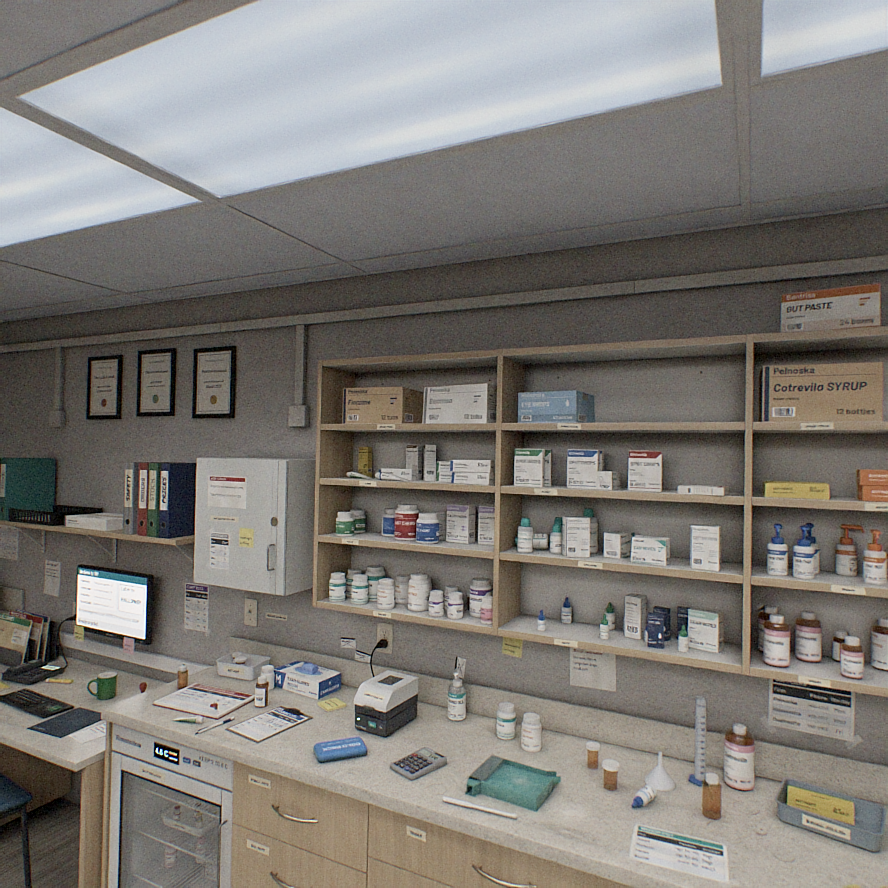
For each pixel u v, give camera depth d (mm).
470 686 2215
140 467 2658
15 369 3519
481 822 1556
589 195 1700
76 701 2674
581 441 2076
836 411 1595
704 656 1731
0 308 3255
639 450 1992
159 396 2981
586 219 1873
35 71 1176
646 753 1937
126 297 2962
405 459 2373
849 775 1710
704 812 1601
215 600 2801
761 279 1834
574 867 1443
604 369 2048
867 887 1346
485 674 2217
